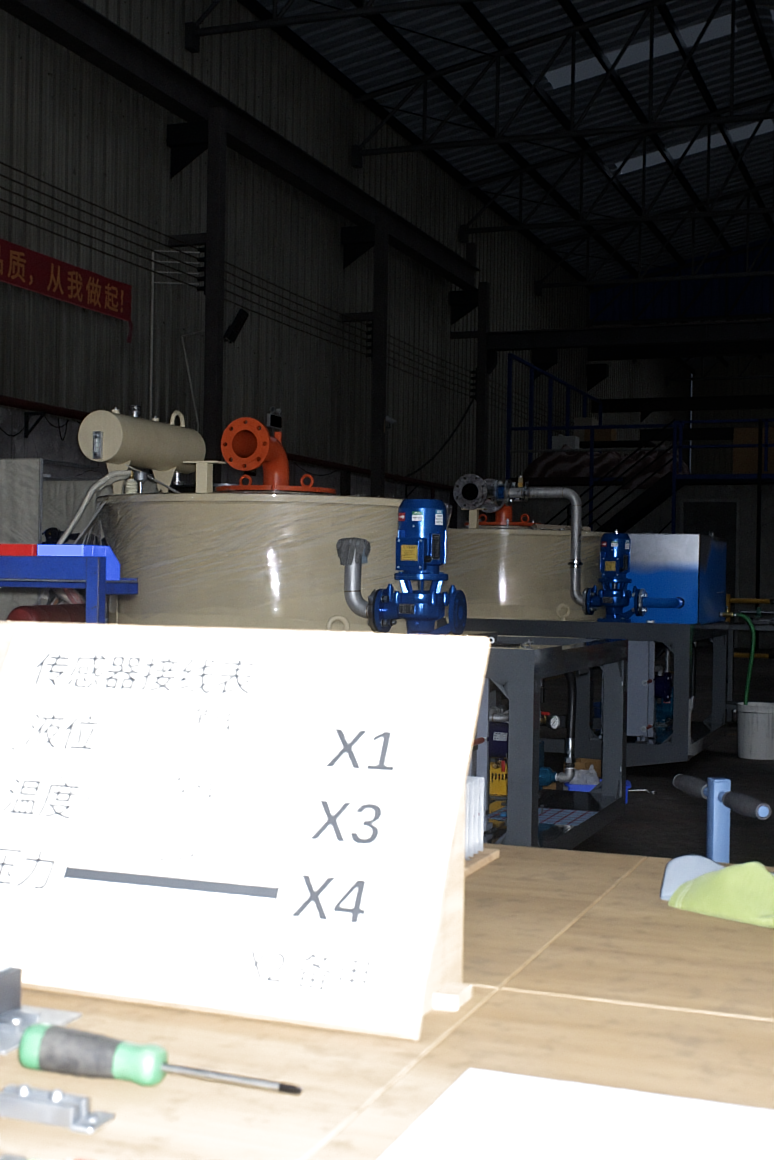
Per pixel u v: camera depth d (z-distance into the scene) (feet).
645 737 28.939
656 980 4.174
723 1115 3.113
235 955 3.778
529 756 16.912
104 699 4.313
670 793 26.385
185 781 4.088
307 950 3.726
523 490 30.022
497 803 20.727
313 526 18.728
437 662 4.037
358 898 3.756
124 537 19.625
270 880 3.856
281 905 3.810
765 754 31.662
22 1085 3.074
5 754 4.321
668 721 32.891
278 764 4.026
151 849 4.011
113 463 20.909
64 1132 2.968
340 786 3.934
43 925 3.992
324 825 3.889
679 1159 2.872
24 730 4.344
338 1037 3.609
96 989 3.806
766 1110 3.147
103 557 10.283
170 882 3.942
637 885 5.476
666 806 24.846
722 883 4.978
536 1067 3.411
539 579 30.147
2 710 4.409
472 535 30.210
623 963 4.354
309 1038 3.598
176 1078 3.297
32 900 4.042
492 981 4.135
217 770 4.074
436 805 3.823
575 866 5.821
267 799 3.981
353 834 3.851
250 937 3.791
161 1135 2.961
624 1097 3.212
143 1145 2.907
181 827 4.017
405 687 4.028
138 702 4.271
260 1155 2.867
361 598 18.264
